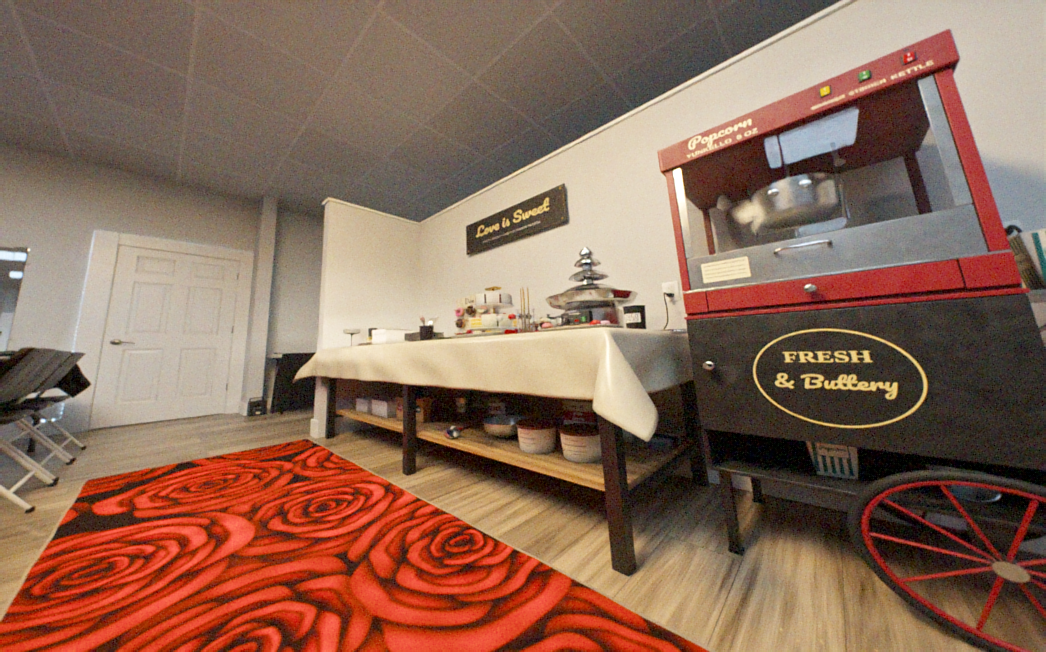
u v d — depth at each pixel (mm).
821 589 713
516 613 669
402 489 1289
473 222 2478
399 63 1986
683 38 1883
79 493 1352
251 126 2485
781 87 1258
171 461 1769
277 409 3032
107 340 2807
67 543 977
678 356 1112
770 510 1055
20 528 1092
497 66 2029
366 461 1666
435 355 1275
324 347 2293
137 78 2033
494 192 2345
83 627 668
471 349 1138
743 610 664
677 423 1394
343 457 1718
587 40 1876
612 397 675
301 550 910
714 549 864
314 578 794
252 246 3637
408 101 2288
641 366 887
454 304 2543
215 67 1974
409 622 655
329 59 1945
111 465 1733
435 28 1779
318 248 4121
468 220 2523
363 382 2444
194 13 1663
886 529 930
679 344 1156
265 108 2311
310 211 3973
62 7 1615
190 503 1232
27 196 2630
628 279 1603
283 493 1296
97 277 2809
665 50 1956
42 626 671
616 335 830
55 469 1696
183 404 3069
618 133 1715
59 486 1458
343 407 2320
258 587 769
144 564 870
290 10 1663
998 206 900
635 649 579
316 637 627
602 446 844
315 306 3993
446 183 3416
